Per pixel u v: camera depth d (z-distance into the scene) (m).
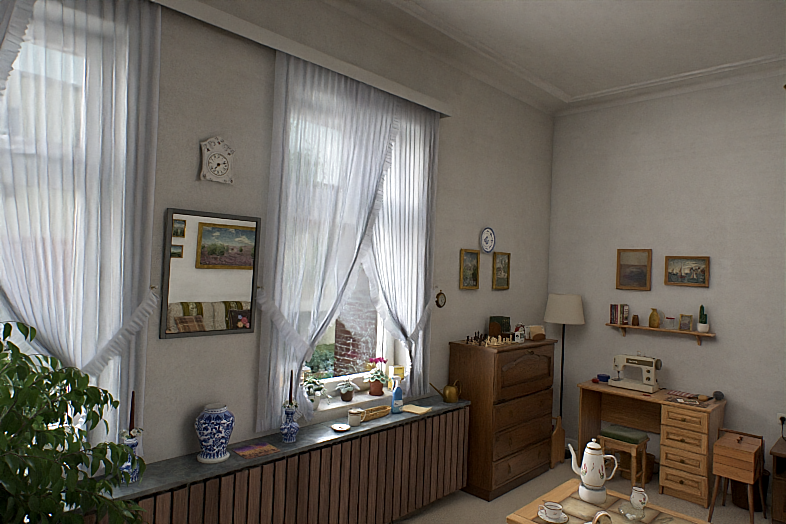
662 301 4.677
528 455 4.294
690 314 4.518
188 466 2.521
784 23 3.418
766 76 4.203
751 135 4.259
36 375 1.804
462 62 4.242
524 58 4.126
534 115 5.179
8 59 2.046
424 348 3.971
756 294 4.195
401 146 3.759
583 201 5.220
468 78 4.372
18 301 2.111
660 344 4.676
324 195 3.187
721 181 4.393
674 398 4.266
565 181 5.361
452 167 4.238
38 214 2.167
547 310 5.043
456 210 4.287
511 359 4.074
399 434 3.431
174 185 2.606
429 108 3.944
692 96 4.571
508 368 4.053
